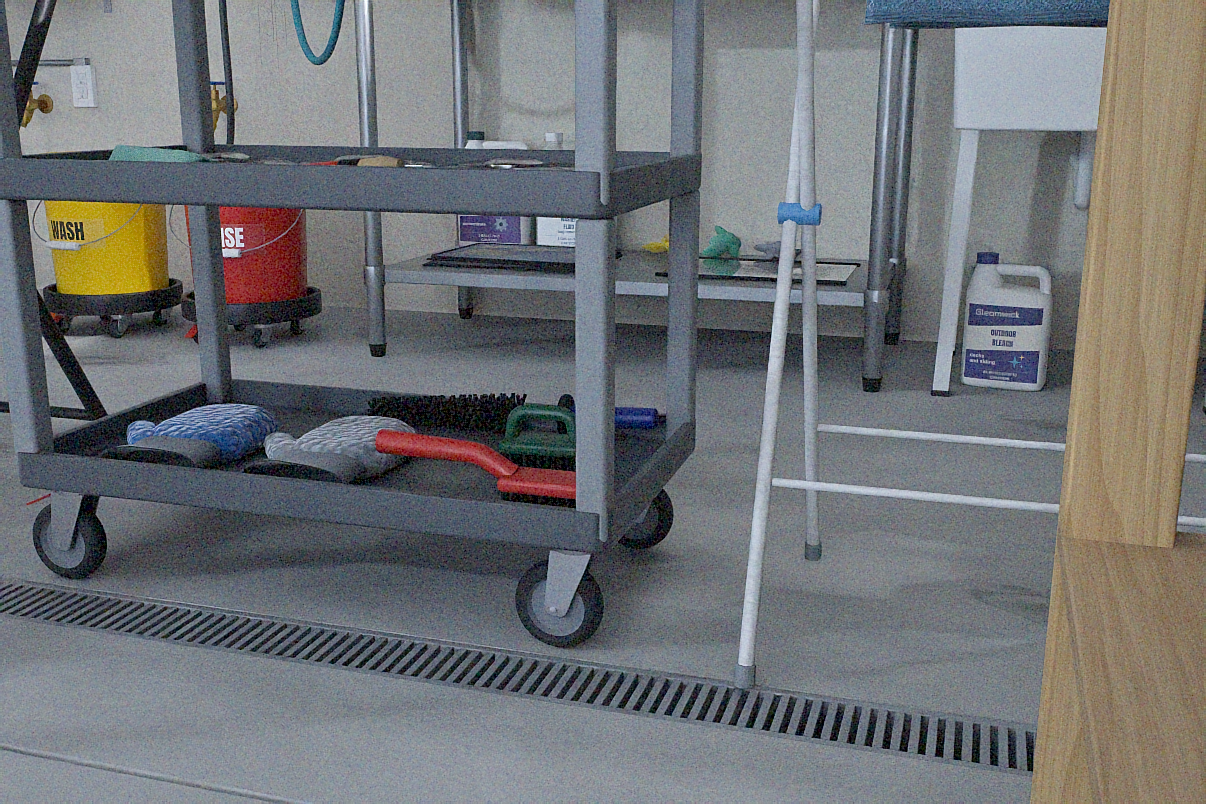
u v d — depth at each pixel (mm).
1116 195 713
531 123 3163
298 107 3350
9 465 1982
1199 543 757
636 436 1631
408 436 1371
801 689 1245
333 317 3287
